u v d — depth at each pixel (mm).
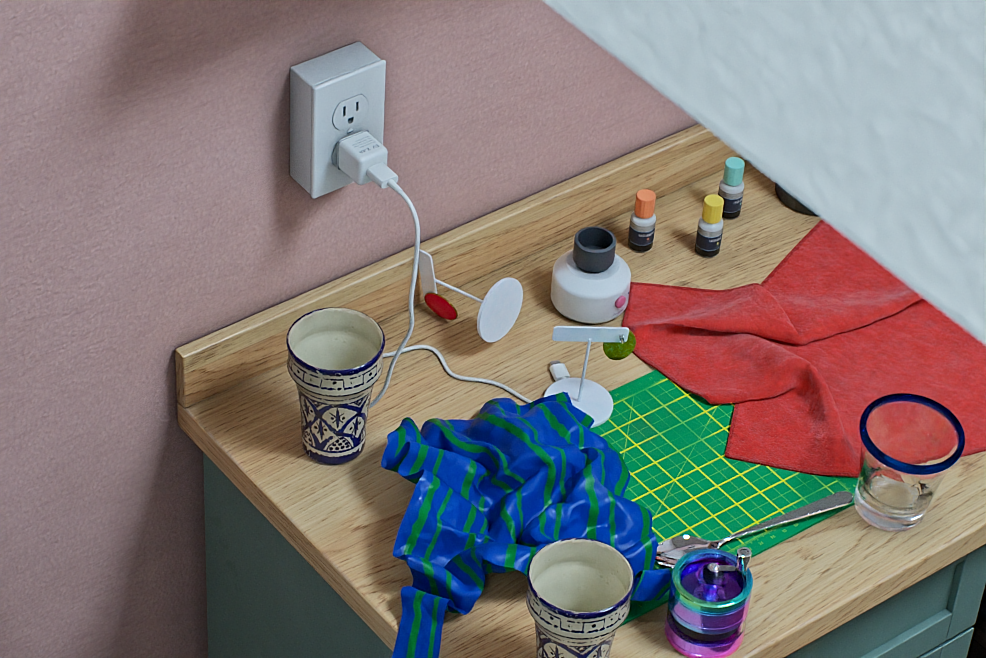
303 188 2263
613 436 2306
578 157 2471
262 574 2334
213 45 2102
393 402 2328
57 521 2315
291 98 2186
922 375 2387
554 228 2483
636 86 2463
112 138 2093
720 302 2440
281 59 2158
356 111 2190
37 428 2231
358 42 2197
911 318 2445
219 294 2275
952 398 2367
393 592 2162
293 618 2316
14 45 1977
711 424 2324
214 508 2365
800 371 2343
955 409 2356
